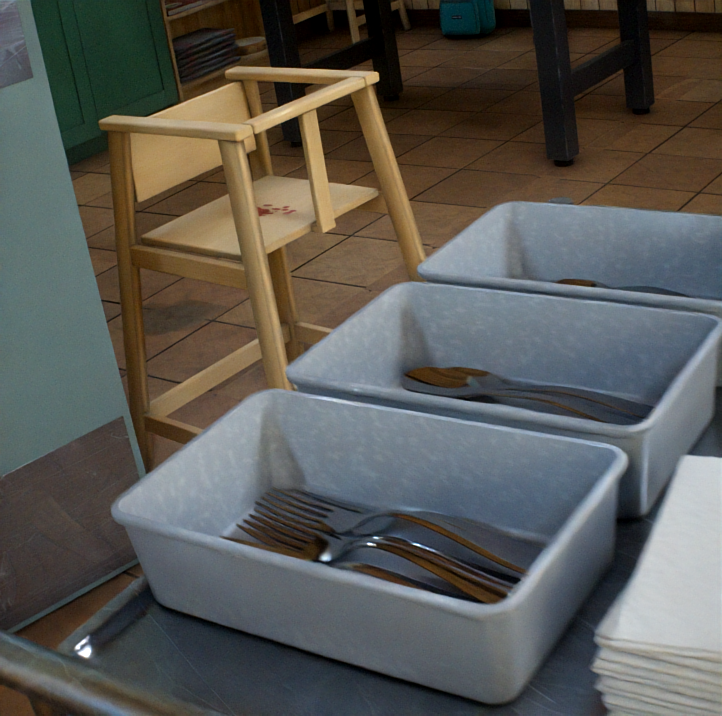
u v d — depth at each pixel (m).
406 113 4.885
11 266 2.008
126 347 2.488
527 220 1.069
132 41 5.086
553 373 0.904
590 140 4.234
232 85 2.476
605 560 0.696
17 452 2.099
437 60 5.643
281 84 4.576
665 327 0.839
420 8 6.361
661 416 0.719
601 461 0.698
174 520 0.761
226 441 0.796
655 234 1.007
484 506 0.758
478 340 0.930
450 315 0.935
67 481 2.178
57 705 0.538
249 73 2.457
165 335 3.288
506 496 0.745
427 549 0.721
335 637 0.660
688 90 4.638
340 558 0.757
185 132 2.137
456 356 0.946
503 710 0.618
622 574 0.702
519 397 0.863
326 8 6.546
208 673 0.680
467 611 0.585
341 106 5.139
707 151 3.967
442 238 3.603
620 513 0.745
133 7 5.056
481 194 3.896
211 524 0.789
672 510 0.639
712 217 0.974
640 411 0.843
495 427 0.732
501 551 0.713
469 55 5.641
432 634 0.615
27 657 0.551
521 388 0.889
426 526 0.728
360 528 0.777
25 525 2.142
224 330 3.255
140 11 5.091
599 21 5.776
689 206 3.551
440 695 0.636
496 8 6.090
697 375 0.783
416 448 0.770
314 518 0.775
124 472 2.254
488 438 0.736
